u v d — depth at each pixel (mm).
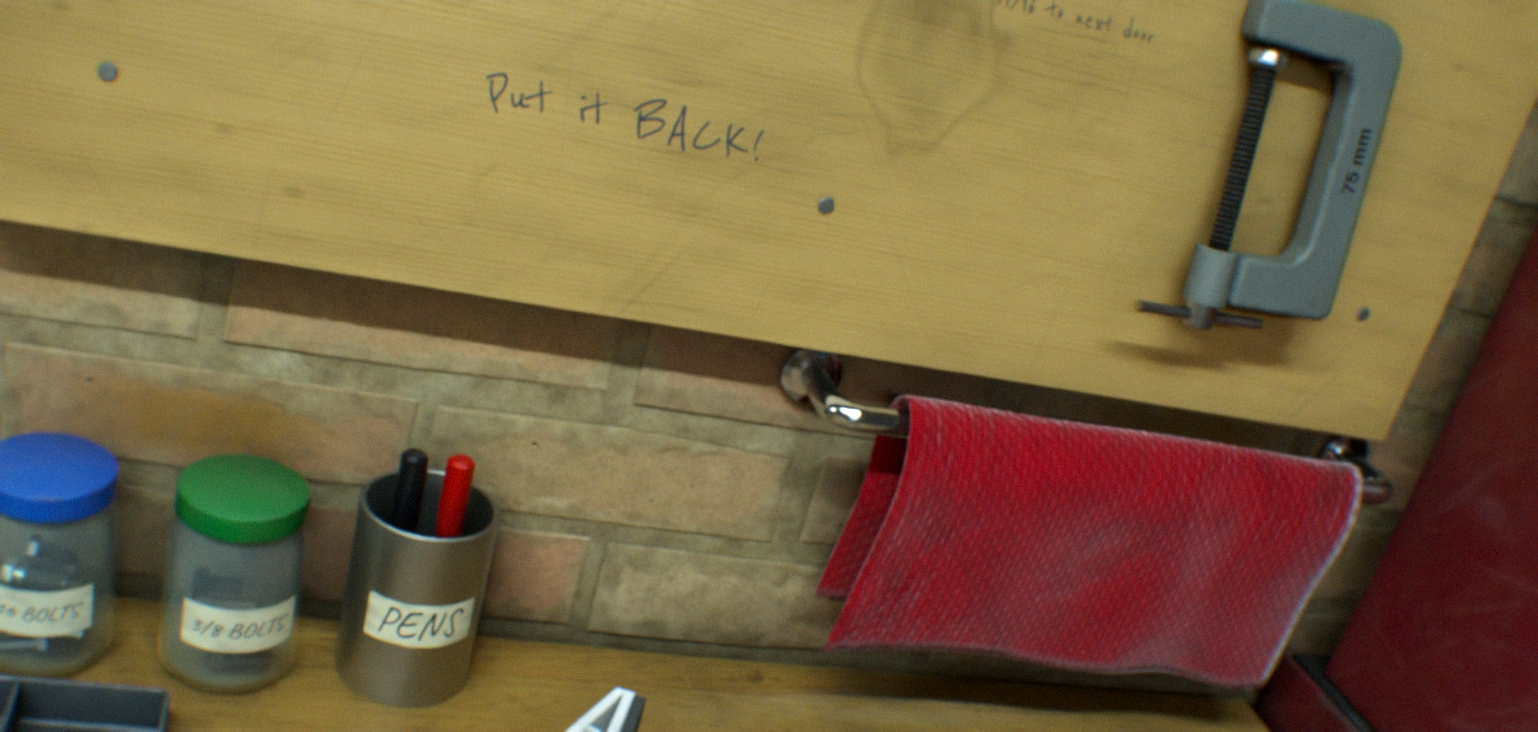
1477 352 873
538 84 641
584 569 800
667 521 797
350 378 720
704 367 759
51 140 604
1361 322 799
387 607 694
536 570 793
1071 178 719
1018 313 747
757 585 828
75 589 645
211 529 649
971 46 676
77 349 682
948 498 728
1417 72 735
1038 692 892
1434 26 725
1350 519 808
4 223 647
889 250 715
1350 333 801
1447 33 728
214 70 607
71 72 594
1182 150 725
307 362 712
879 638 762
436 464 751
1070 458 746
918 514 728
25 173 608
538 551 788
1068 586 777
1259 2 684
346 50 616
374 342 713
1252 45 707
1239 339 785
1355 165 719
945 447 722
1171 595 793
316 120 626
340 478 742
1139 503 760
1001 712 860
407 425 738
